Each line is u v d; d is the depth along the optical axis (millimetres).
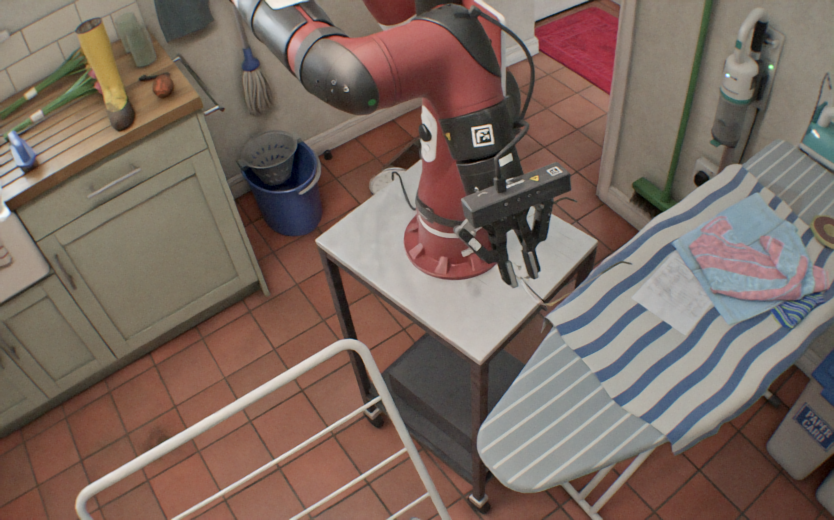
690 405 1029
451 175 1145
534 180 734
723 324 1127
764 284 1161
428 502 1833
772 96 1636
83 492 836
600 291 1201
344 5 2481
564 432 1024
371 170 2783
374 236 1376
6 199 1495
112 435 2023
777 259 1175
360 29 2602
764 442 1837
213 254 2108
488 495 1834
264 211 2515
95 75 1698
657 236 1278
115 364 2174
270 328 2284
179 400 2107
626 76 2102
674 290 1188
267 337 2262
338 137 2879
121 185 1727
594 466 982
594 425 1027
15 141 1522
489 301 1246
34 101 1802
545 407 1057
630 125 2233
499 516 1787
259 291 2396
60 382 1992
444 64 713
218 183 1939
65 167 1559
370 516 1815
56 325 1862
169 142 1745
